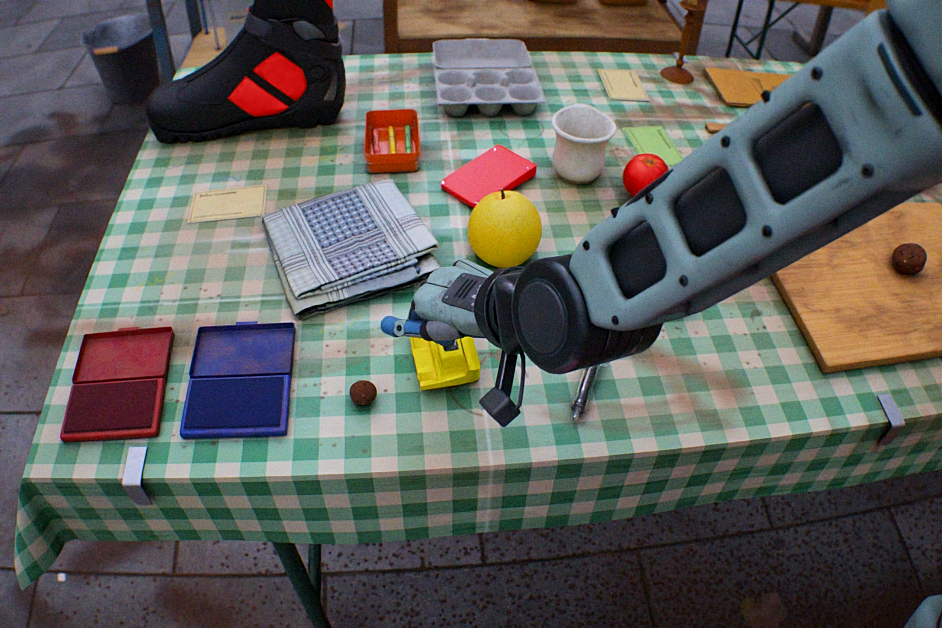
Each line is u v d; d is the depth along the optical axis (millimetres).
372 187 874
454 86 1042
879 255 844
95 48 2204
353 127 1014
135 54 2280
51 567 1226
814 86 282
